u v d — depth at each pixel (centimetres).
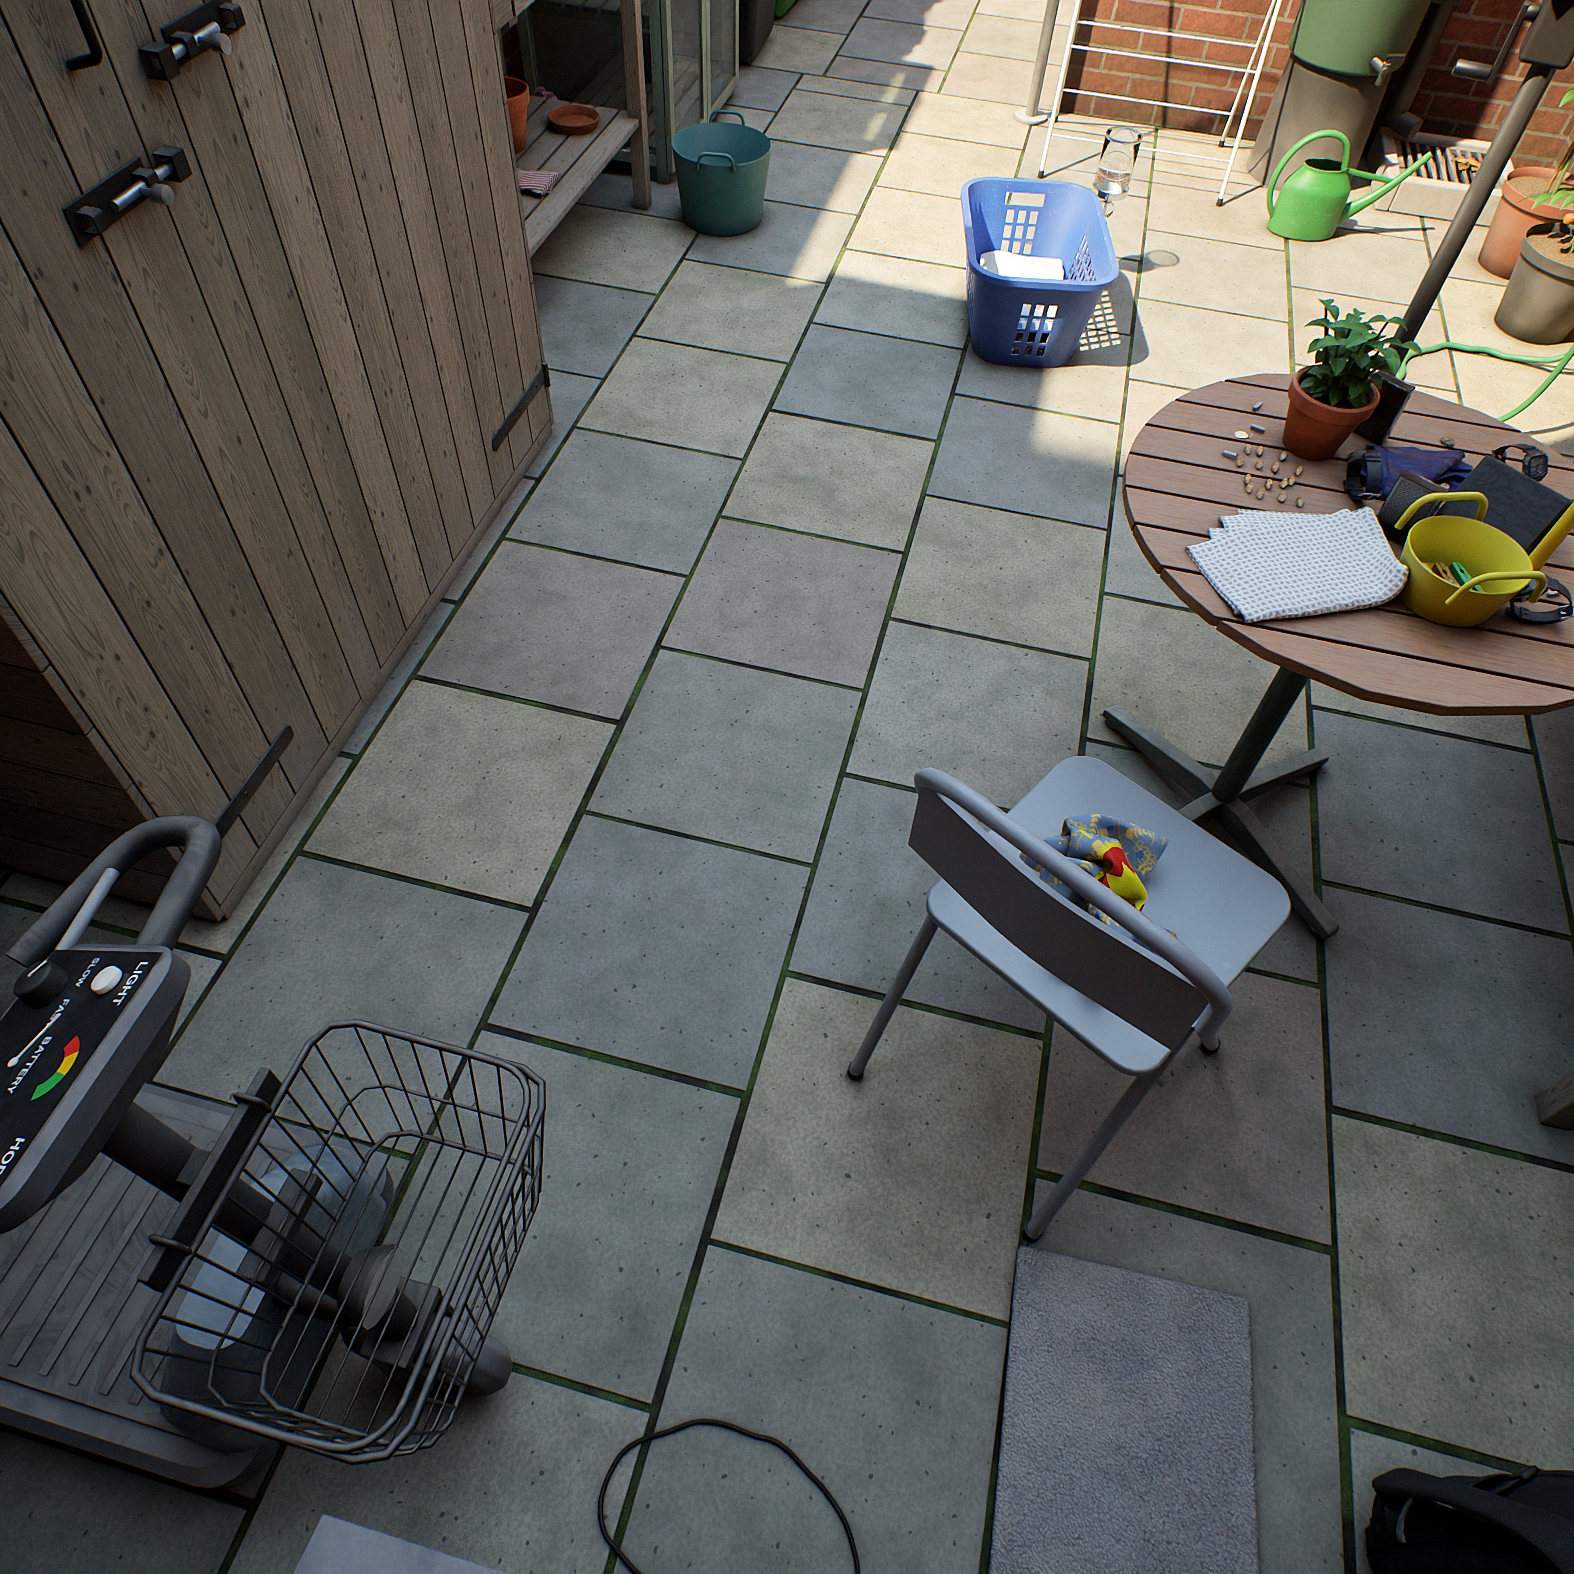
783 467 272.3
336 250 176.5
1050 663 234.7
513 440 255.6
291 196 163.4
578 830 203.2
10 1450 140.7
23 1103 75.6
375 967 184.4
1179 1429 146.8
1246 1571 137.5
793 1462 143.5
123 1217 142.3
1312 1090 178.0
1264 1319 156.6
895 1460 144.2
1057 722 224.5
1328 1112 176.2
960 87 421.3
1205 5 376.2
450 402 223.1
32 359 126.9
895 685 228.9
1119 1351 152.3
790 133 389.9
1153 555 146.9
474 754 213.0
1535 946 196.5
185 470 154.7
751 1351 151.3
